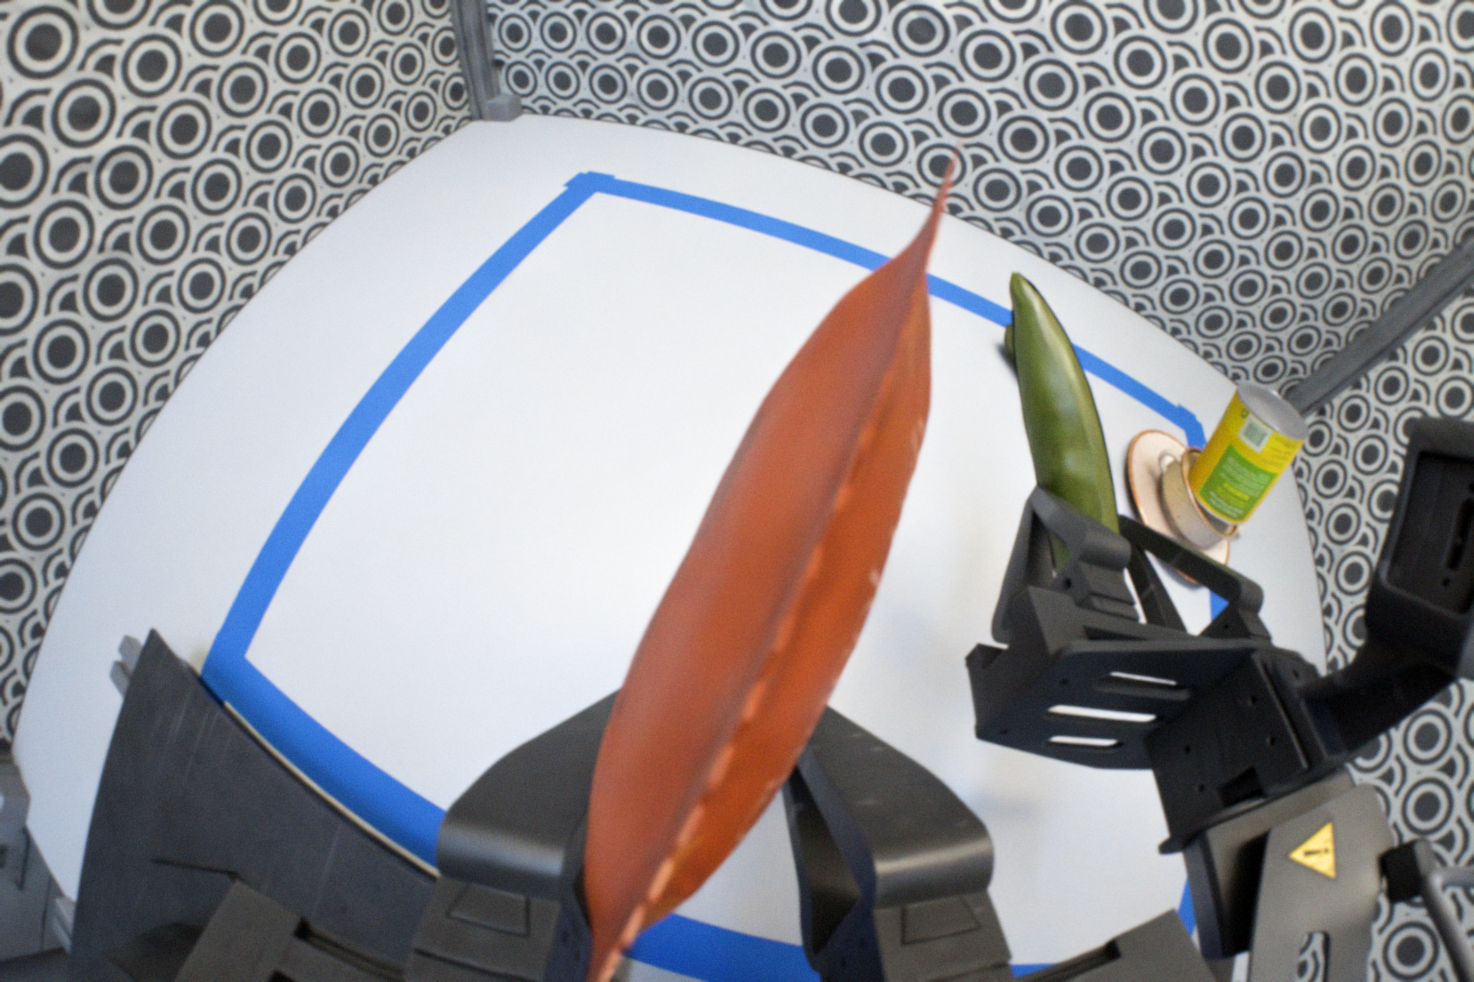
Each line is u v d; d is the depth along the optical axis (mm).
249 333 352
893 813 61
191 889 111
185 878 112
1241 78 200
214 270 311
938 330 419
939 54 361
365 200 461
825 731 89
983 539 324
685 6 395
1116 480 365
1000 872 219
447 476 307
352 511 287
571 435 330
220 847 136
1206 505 291
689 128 549
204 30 153
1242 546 352
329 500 288
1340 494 331
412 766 222
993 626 148
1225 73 208
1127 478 368
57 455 183
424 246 417
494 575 281
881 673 276
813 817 89
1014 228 504
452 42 440
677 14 406
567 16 427
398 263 404
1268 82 182
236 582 249
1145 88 278
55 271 135
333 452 304
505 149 520
